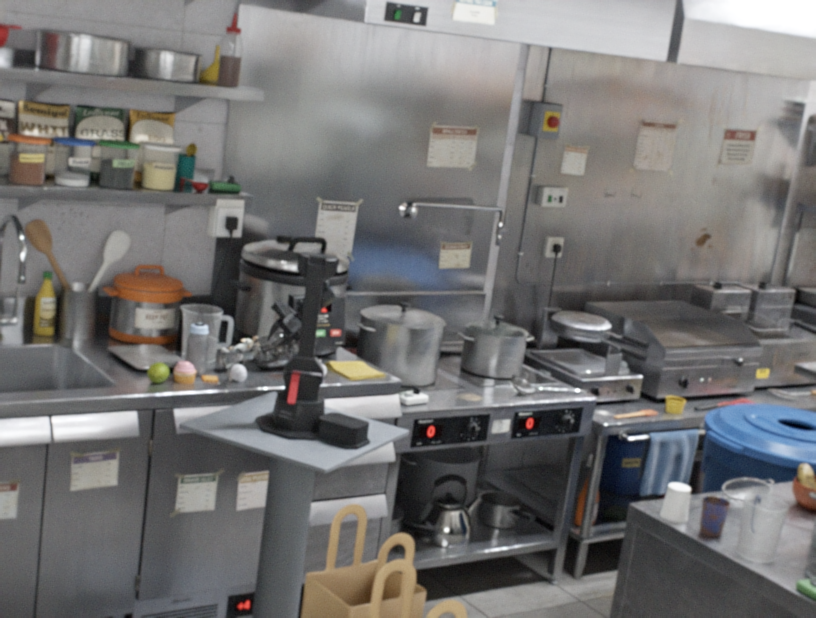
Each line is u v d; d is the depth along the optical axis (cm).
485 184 487.6
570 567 483.0
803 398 528.5
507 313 510.6
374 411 395.5
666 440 465.7
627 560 306.4
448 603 159.6
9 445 332.9
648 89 521.4
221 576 383.0
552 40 393.0
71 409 342.8
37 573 351.2
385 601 179.9
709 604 285.8
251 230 438.0
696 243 559.2
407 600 172.0
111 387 356.2
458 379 449.2
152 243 421.1
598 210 523.2
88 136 389.2
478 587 455.1
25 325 401.1
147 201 384.7
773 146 570.4
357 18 358.9
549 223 510.7
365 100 449.6
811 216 598.0
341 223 456.8
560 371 478.7
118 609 366.9
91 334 400.7
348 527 404.8
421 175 470.5
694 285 554.1
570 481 456.0
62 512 349.7
